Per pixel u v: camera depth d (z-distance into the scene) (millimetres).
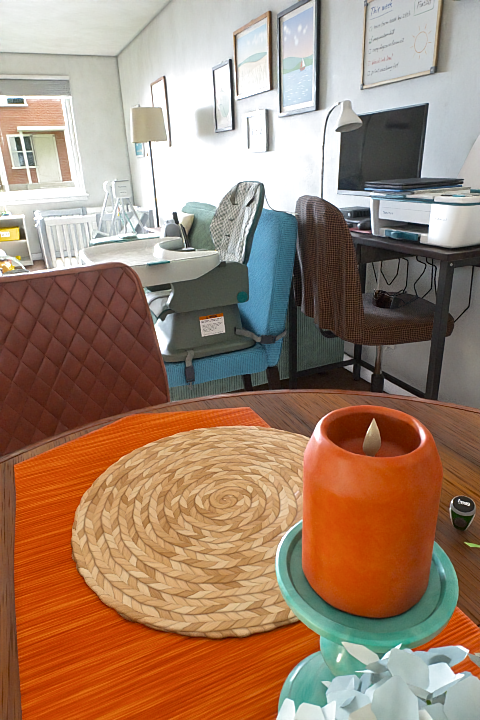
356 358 2609
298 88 2707
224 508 565
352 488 236
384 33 2067
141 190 6407
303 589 284
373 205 1701
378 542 242
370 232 1812
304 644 411
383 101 2158
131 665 400
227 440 702
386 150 1934
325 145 2604
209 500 579
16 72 5866
